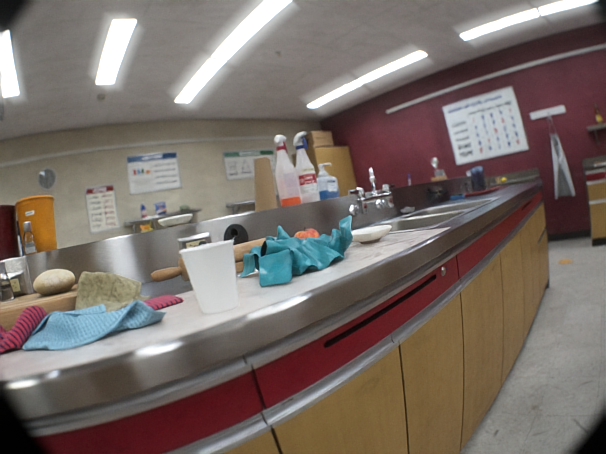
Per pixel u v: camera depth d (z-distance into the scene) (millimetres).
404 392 597
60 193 3235
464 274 828
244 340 363
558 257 2780
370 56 3651
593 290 1705
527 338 1561
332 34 2972
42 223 745
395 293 600
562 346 1286
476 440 924
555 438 695
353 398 498
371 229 908
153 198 4143
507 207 1156
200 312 433
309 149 5473
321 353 465
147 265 870
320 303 447
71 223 3314
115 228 3717
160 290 688
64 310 462
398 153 5223
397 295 604
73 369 234
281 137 1339
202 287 411
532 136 3501
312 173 1381
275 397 401
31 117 2540
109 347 303
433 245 674
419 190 1896
